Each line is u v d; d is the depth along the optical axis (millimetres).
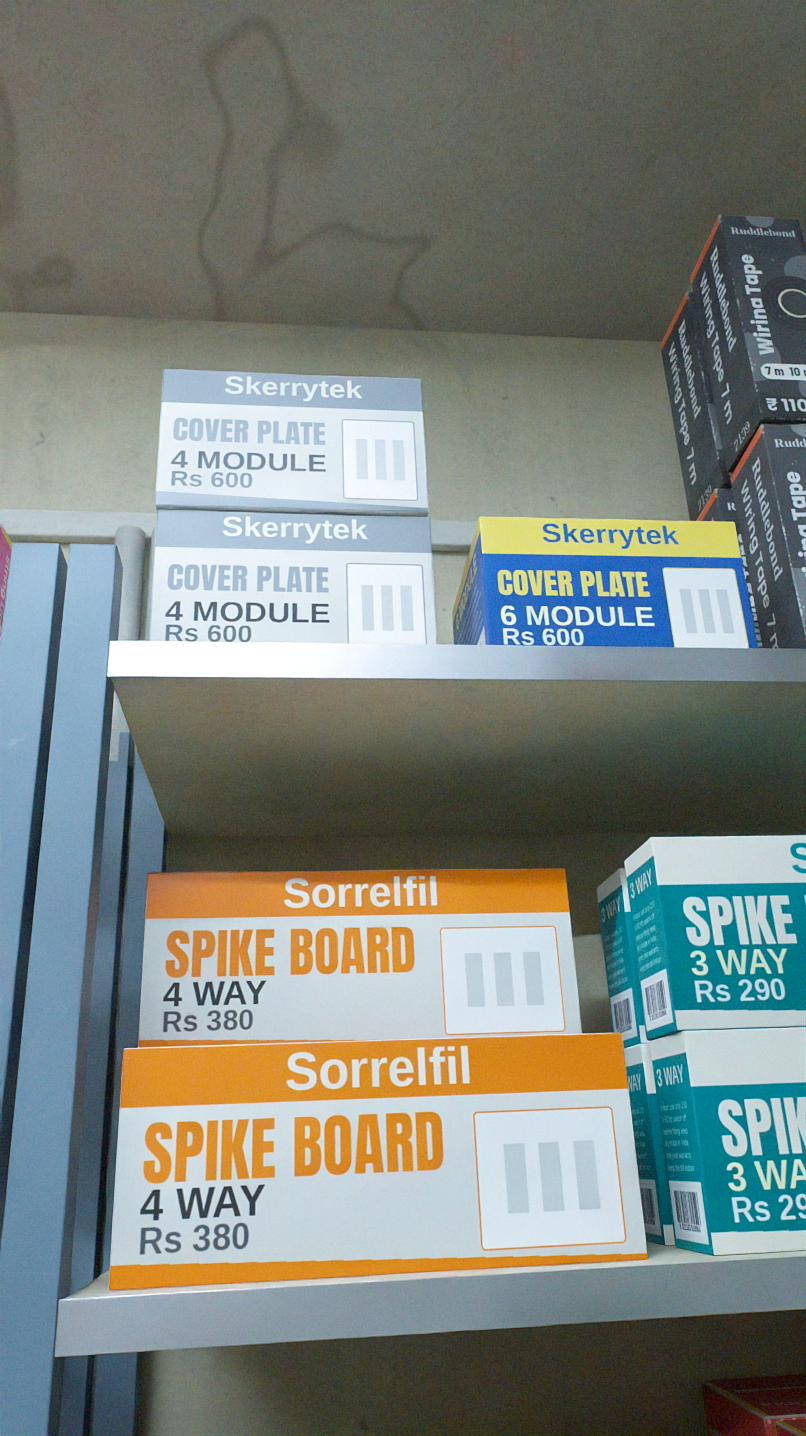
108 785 794
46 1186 442
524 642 596
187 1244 458
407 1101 491
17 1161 445
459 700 585
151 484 933
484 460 982
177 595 585
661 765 701
